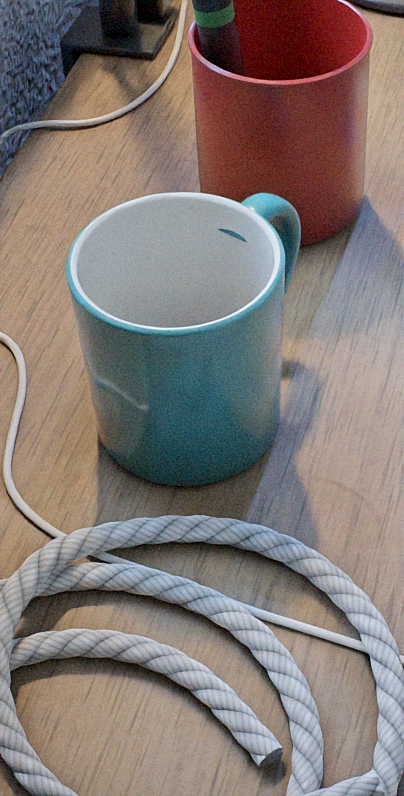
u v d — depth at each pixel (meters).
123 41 0.755
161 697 0.474
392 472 0.540
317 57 0.637
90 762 0.457
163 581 0.496
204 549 0.519
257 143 0.588
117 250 0.527
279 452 0.550
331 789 0.422
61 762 0.457
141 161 0.687
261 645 0.476
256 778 0.450
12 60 0.795
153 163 0.685
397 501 0.530
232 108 0.579
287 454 0.549
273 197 0.533
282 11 0.623
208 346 0.475
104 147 0.696
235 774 0.452
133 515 0.531
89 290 0.519
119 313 0.549
